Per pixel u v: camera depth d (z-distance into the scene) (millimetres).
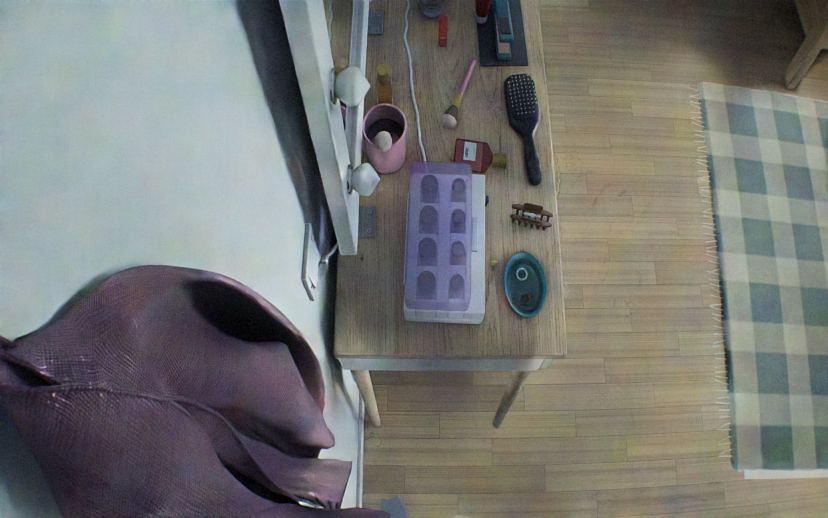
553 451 1873
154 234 439
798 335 1971
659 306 2020
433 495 1836
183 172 495
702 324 1997
